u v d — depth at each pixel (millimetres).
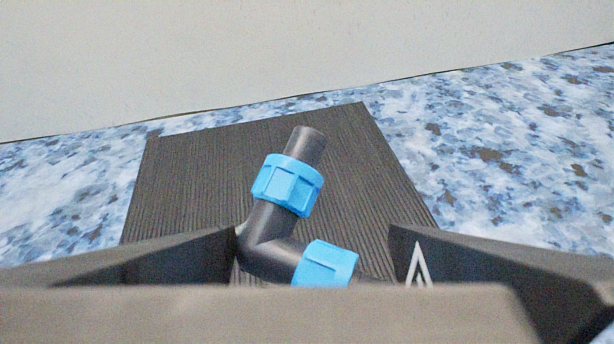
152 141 432
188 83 454
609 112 404
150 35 405
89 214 352
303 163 129
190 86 457
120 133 458
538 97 439
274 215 127
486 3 448
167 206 346
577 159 352
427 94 467
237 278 279
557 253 58
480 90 463
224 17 401
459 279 70
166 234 319
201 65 438
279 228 127
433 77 499
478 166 356
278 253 122
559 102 427
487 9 454
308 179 129
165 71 438
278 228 126
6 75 404
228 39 419
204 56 430
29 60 395
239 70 449
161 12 389
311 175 130
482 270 61
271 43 434
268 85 473
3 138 461
